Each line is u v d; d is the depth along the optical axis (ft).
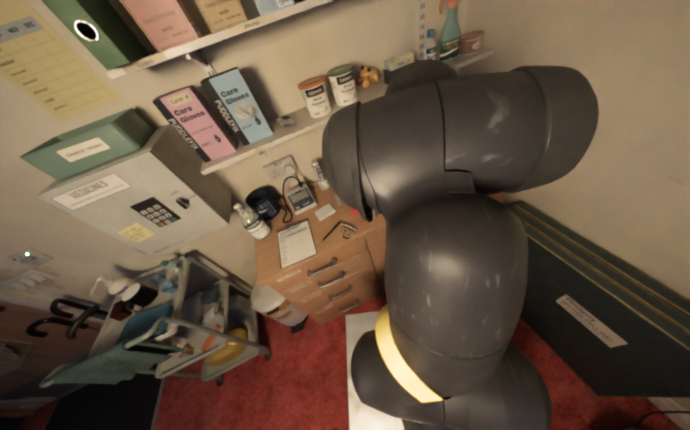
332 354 4.319
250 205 3.124
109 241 3.165
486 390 0.787
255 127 2.395
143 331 2.861
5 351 3.622
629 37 1.813
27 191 2.443
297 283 2.998
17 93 1.964
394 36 2.814
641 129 1.979
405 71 0.770
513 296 0.411
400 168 0.520
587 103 0.430
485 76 0.501
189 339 3.710
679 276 2.183
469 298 0.399
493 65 2.952
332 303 3.869
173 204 2.338
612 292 2.318
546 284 3.053
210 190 2.718
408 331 0.547
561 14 2.125
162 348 2.720
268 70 2.549
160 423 4.233
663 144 1.900
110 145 1.939
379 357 0.874
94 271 3.386
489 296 0.394
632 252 2.453
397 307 0.544
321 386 4.003
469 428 0.802
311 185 3.740
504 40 2.691
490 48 2.888
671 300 2.158
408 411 0.825
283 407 3.928
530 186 0.543
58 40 1.858
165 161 2.102
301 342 4.619
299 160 3.464
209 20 1.707
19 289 3.102
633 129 2.025
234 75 2.033
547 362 3.485
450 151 0.488
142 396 4.649
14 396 4.551
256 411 3.986
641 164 2.078
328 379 4.051
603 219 2.569
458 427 0.816
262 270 2.719
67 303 3.360
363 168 0.543
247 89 2.142
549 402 0.772
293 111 2.949
